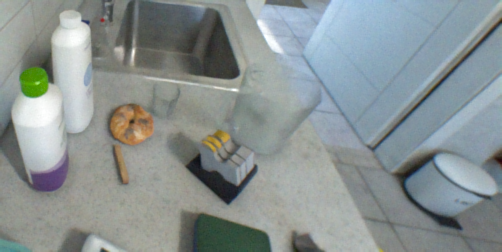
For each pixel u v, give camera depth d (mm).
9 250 320
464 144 1248
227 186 412
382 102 1484
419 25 1334
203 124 558
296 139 531
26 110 336
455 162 1190
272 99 621
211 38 1026
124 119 534
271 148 514
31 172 402
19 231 390
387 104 1452
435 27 1256
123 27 964
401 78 1392
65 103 487
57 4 743
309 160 494
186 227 399
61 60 434
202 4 1026
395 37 1458
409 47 1371
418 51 1322
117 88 642
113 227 397
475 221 1229
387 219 1237
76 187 445
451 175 1156
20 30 544
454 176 1149
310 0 3266
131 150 505
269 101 616
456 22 1170
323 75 2003
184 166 480
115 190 443
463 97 1133
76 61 435
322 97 1893
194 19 1047
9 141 515
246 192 443
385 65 1497
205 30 1054
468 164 1180
